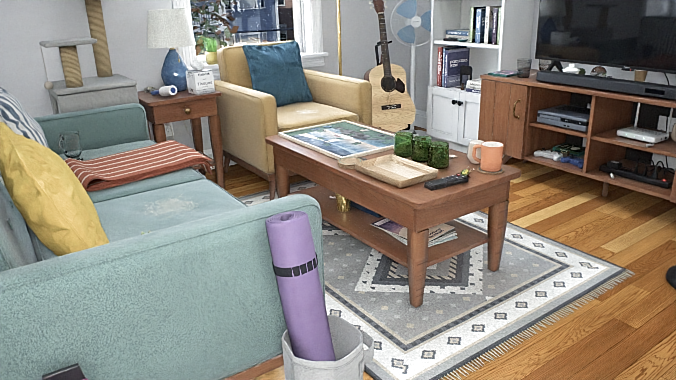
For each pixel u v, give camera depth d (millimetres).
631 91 2437
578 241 2367
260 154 2821
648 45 2530
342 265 2220
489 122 3154
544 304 1895
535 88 2905
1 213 1167
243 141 2977
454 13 3715
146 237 1148
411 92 4032
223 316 1263
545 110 2905
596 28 2729
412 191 1808
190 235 1173
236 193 3083
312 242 1229
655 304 1876
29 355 1024
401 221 1843
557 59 2959
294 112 3105
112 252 1091
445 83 3698
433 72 3755
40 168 1102
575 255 2229
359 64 3982
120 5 2937
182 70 2988
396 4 4024
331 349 1303
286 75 3252
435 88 3723
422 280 1876
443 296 1971
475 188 1839
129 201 1829
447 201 1835
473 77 3787
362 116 3079
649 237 2377
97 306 1075
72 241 1153
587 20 2759
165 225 1609
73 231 1141
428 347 1692
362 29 3911
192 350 1236
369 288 2043
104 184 1955
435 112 3788
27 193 1101
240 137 2999
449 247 2031
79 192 1295
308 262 1221
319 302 1256
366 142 2364
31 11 2699
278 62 3200
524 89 2896
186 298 1193
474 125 3510
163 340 1188
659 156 2858
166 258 1135
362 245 2388
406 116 3790
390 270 2169
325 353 1289
